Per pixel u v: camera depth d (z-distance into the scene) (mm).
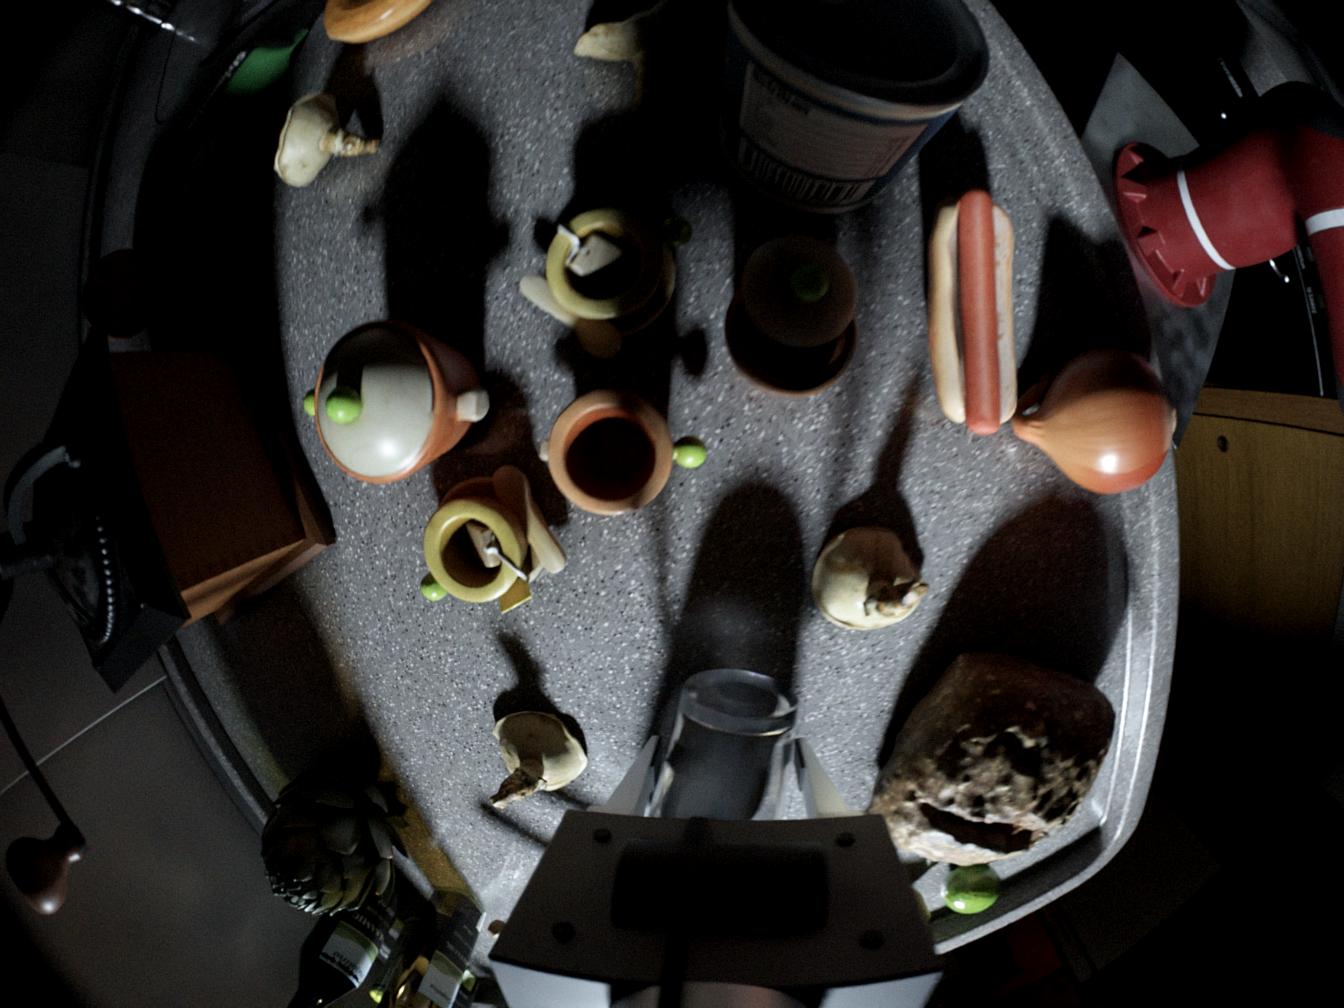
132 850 177
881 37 120
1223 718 708
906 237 239
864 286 246
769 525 273
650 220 244
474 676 299
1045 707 225
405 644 298
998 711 229
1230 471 655
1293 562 476
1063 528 265
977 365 219
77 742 175
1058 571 270
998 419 219
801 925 107
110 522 138
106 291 190
